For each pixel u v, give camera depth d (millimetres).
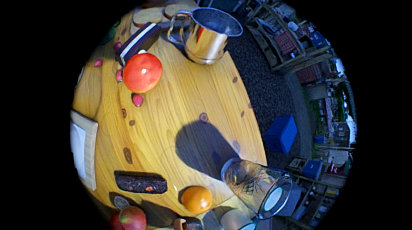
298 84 2237
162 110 191
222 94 241
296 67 1391
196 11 108
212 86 232
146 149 177
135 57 105
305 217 672
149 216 160
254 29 1538
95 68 111
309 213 741
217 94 236
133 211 119
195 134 215
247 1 1143
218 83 238
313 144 2707
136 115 170
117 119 152
